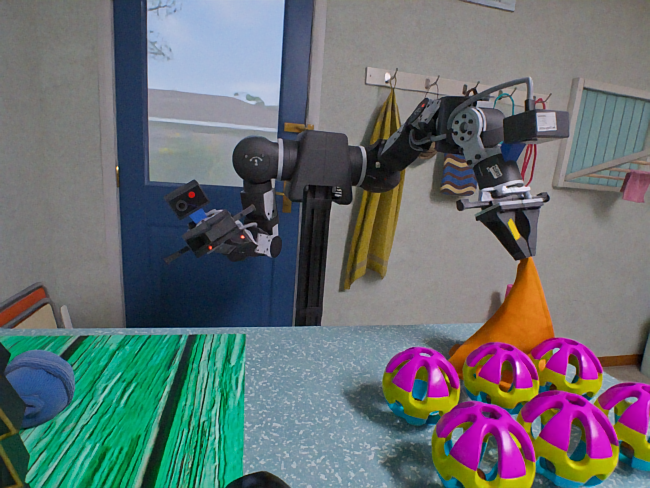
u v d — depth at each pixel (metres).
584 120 1.921
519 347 0.475
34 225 1.411
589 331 2.305
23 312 1.276
